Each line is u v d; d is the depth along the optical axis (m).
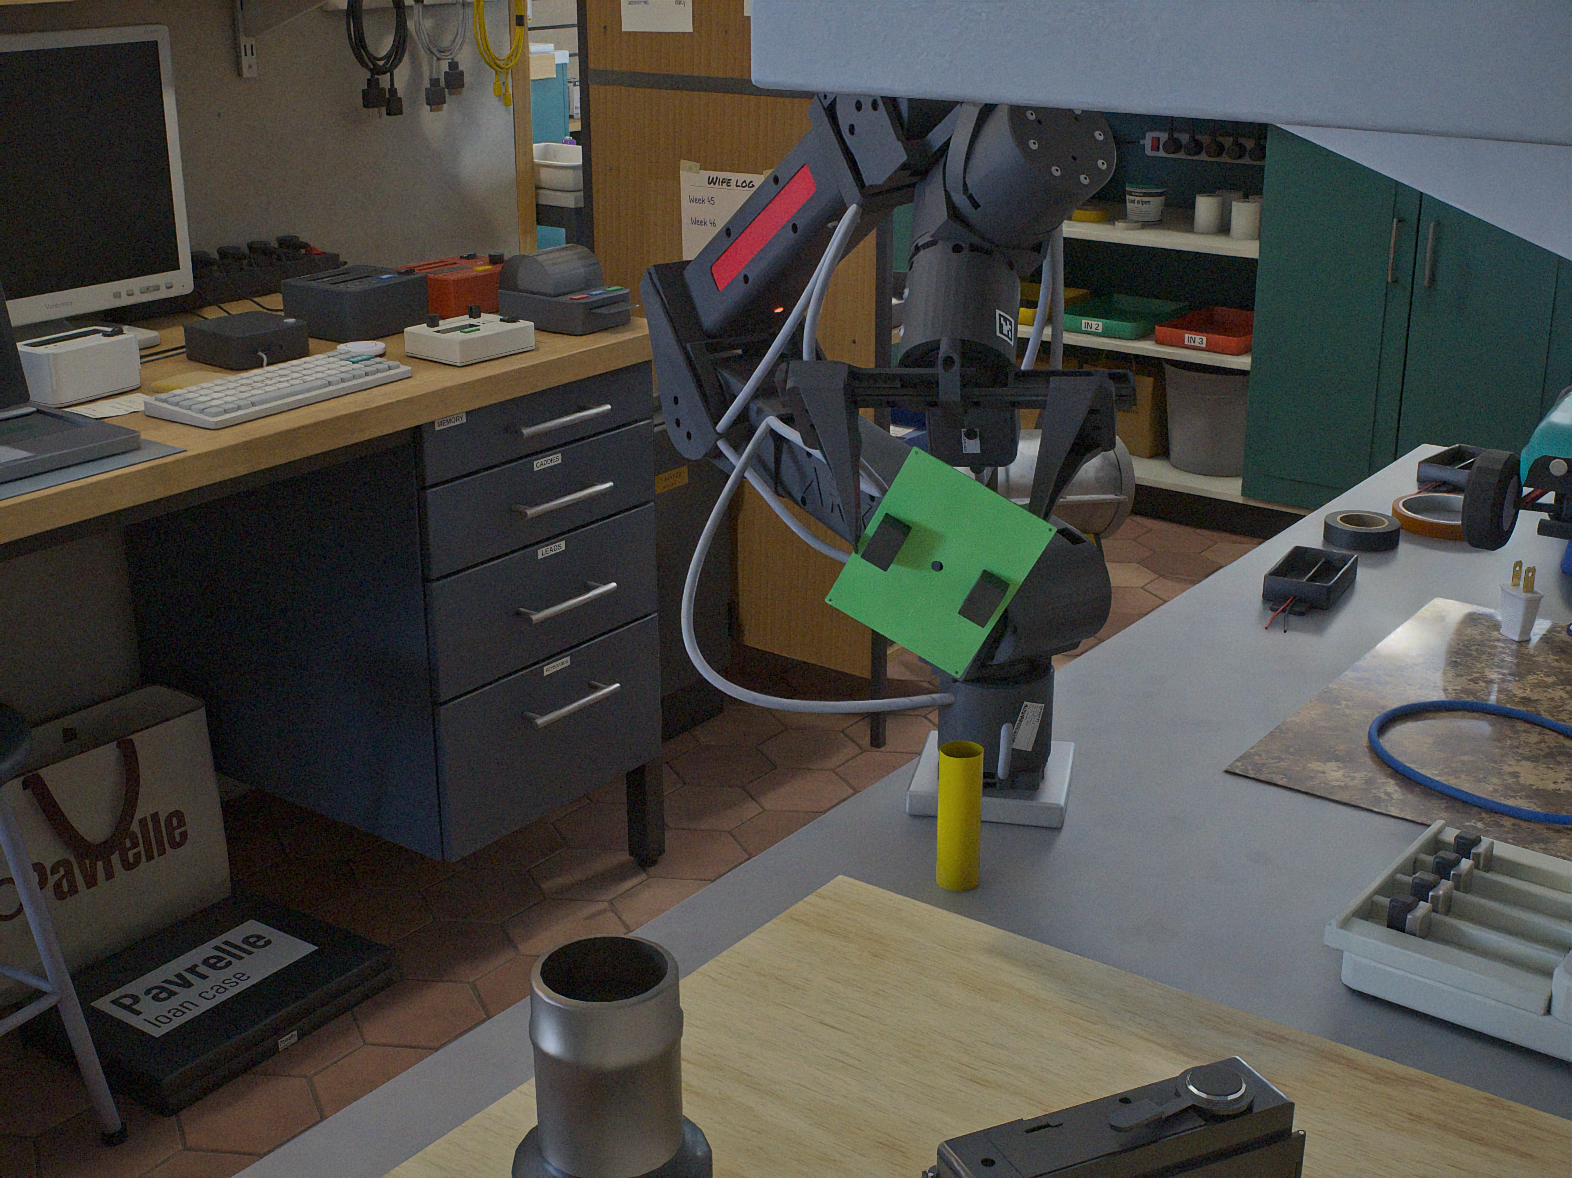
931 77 0.263
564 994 0.466
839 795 3.076
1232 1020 0.835
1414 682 1.197
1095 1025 0.832
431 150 3.126
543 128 5.672
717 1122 0.767
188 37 2.716
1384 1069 0.799
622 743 2.716
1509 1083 0.792
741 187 3.098
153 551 2.691
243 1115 2.264
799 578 3.248
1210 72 0.239
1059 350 0.988
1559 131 0.216
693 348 1.149
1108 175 0.918
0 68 2.305
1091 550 0.997
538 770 2.581
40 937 2.104
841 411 0.918
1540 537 1.472
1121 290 4.778
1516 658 1.234
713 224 3.152
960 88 0.260
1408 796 1.045
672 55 3.109
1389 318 3.907
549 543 2.510
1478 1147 0.747
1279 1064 0.803
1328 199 3.912
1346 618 1.307
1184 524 4.394
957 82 0.260
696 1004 0.849
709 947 0.900
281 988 2.428
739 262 1.119
